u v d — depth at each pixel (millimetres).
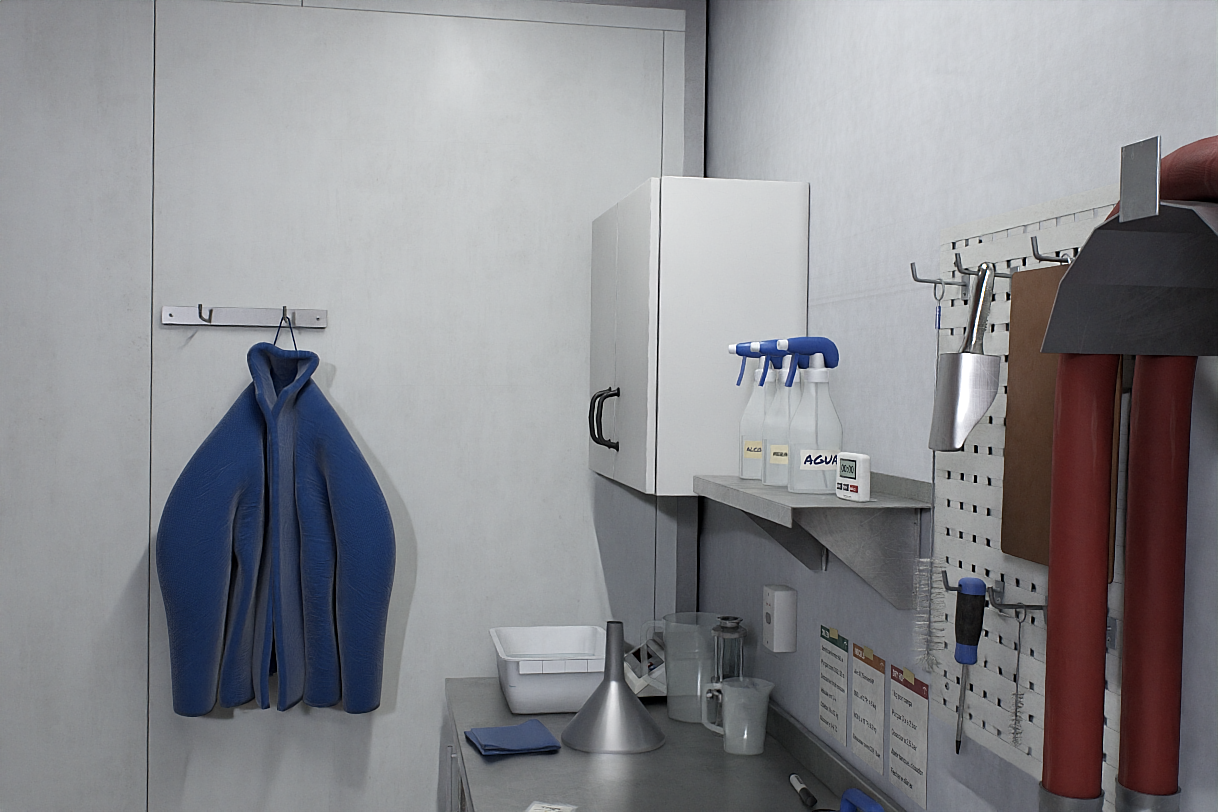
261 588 2822
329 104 2926
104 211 2844
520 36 3001
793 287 2361
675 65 3069
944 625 1708
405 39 2953
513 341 3012
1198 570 1230
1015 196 1596
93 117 2836
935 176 1829
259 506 2769
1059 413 1169
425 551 2985
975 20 1711
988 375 1486
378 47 2943
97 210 2841
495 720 2577
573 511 3045
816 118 2336
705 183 2327
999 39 1643
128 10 2844
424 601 2987
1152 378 1168
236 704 2799
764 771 2266
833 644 2210
